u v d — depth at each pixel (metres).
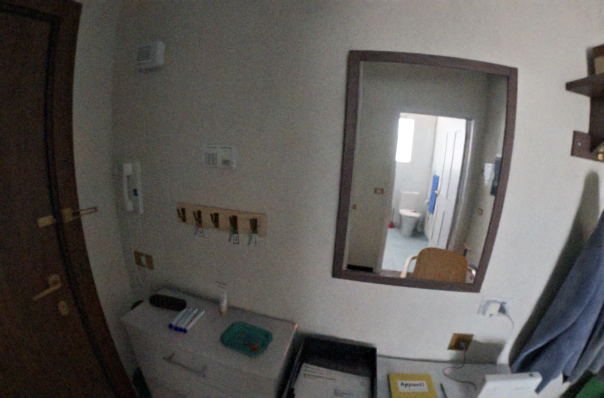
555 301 0.549
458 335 0.714
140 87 0.830
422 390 0.626
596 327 0.427
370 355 0.781
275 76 0.705
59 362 0.645
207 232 0.873
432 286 0.690
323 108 0.691
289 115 0.719
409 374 0.695
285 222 0.790
